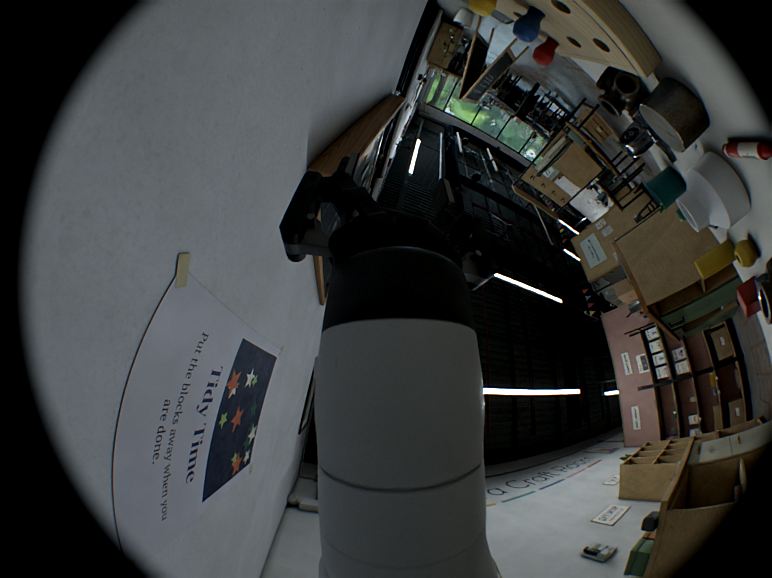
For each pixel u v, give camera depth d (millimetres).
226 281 262
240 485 328
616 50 74
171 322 156
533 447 3215
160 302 137
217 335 257
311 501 1054
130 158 64
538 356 4390
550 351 4623
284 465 865
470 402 58
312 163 443
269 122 227
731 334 989
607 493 1004
